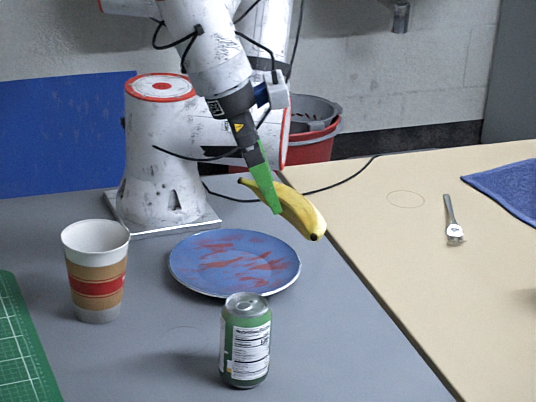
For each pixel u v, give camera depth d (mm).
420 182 1950
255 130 1394
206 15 1327
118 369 1417
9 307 1525
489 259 1718
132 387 1385
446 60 3683
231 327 1346
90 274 1456
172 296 1578
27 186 2169
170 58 3338
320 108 3442
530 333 1539
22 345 1447
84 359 1432
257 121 1651
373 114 3685
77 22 3186
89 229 1516
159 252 1686
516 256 1731
